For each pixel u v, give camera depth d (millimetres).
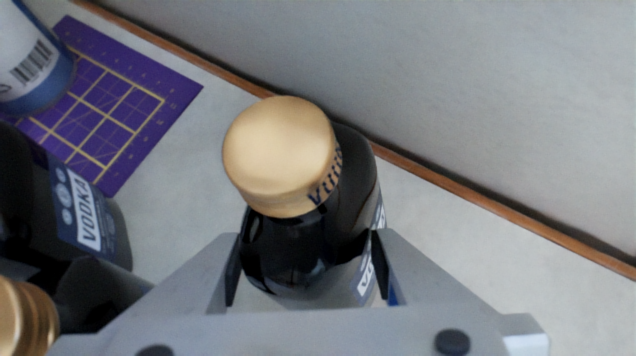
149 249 263
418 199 274
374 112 288
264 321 89
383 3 202
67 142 296
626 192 221
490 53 193
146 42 337
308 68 286
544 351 111
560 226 284
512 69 194
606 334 235
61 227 196
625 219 241
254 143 138
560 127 208
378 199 197
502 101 214
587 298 244
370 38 228
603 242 272
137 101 310
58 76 305
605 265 252
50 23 350
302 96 324
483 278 251
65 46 318
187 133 299
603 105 183
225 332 85
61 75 307
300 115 142
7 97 286
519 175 260
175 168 288
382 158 288
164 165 289
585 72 175
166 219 272
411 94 250
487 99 219
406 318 92
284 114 142
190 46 357
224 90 315
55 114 307
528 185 264
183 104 307
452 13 186
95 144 295
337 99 300
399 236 184
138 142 294
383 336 86
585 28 159
